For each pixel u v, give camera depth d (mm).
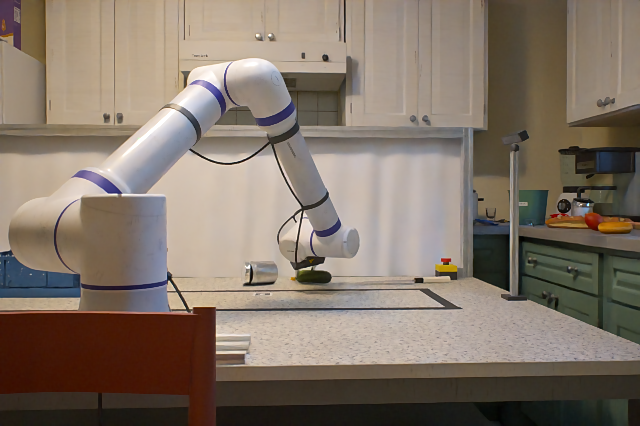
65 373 674
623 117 2536
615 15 2403
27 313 670
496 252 2702
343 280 2296
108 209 1095
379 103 2943
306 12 2914
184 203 2383
